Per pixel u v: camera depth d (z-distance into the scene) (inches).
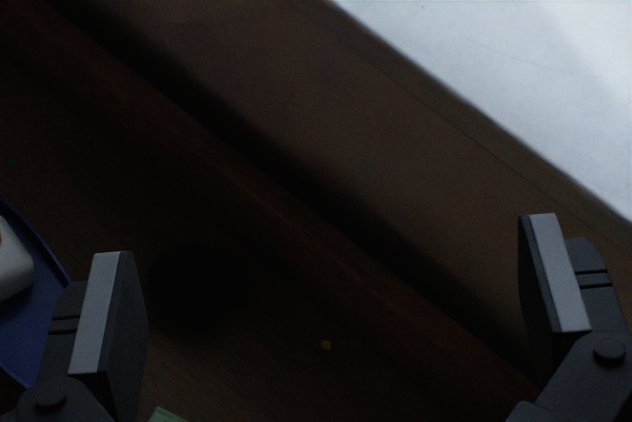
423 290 26.55
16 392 24.85
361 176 24.93
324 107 24.04
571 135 20.39
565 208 20.54
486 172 22.08
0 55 28.47
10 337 24.46
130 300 9.00
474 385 24.72
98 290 8.71
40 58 27.23
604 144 20.42
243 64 24.87
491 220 23.03
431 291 26.35
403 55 20.59
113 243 26.75
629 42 21.54
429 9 21.11
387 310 24.90
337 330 26.72
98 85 26.28
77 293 8.97
